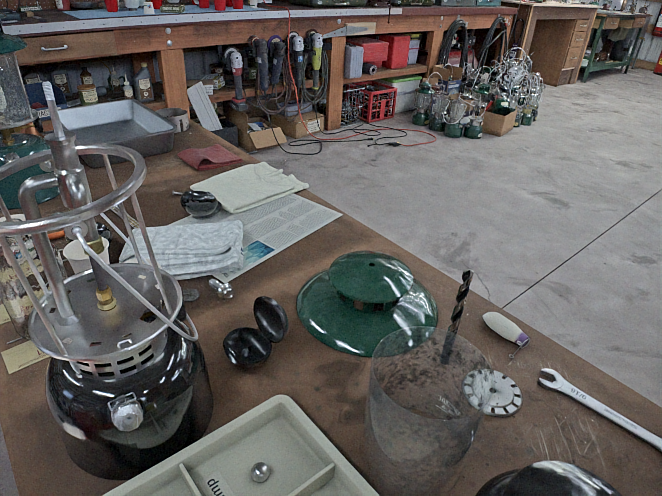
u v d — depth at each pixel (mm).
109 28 2334
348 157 3257
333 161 3180
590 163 3449
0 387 499
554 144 3776
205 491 414
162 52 2599
